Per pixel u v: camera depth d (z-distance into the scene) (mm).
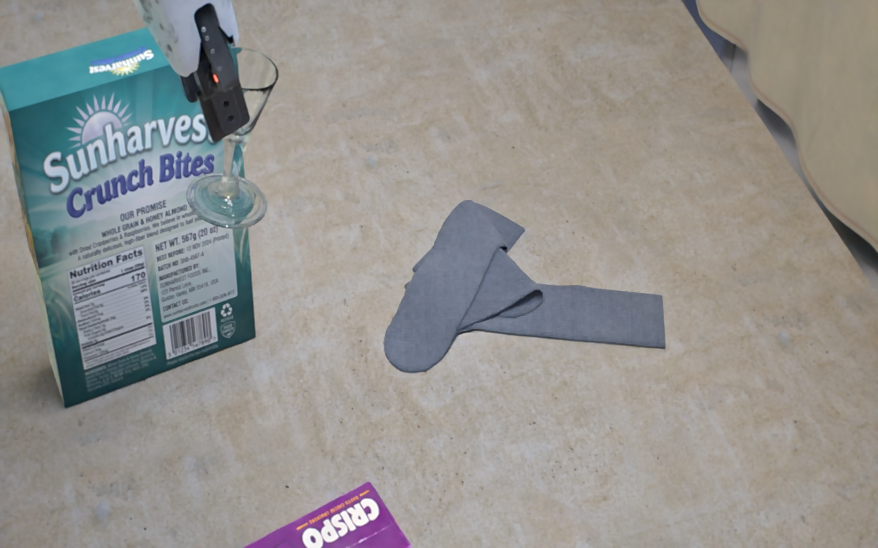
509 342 1377
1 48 1672
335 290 1417
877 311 1427
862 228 1499
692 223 1508
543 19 1759
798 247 1489
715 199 1537
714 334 1396
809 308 1426
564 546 1214
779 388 1350
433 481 1257
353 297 1411
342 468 1263
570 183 1545
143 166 1188
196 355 1340
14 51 1669
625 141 1599
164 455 1265
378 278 1431
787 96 1620
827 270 1466
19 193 1190
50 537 1199
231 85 896
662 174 1562
